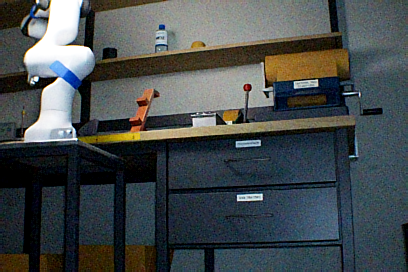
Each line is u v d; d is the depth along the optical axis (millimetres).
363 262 2300
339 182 1697
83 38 2971
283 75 2213
